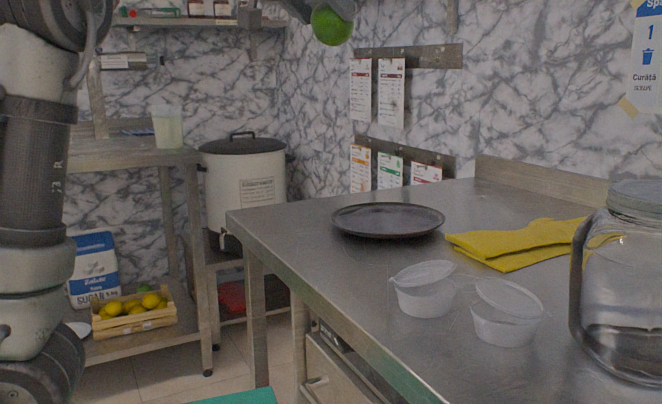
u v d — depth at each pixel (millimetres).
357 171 2028
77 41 419
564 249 906
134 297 2314
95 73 1954
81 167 1800
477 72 1441
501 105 1379
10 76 408
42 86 413
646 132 1058
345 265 864
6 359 428
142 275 2685
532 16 1260
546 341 630
